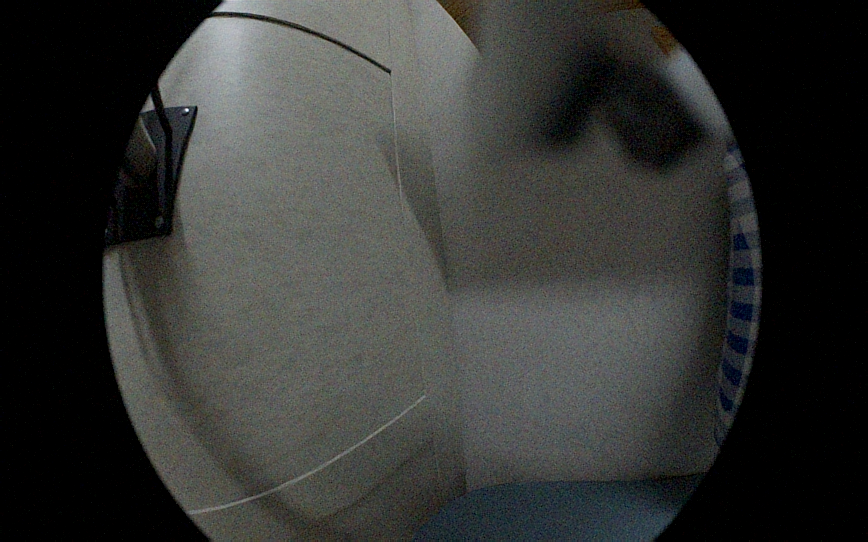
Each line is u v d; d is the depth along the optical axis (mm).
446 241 294
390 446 184
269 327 115
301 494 95
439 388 262
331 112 155
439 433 255
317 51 126
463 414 309
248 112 89
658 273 104
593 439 146
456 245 281
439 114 267
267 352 112
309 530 85
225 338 87
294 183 133
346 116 170
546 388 198
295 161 132
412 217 240
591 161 136
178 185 54
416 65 274
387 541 148
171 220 52
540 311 200
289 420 114
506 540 92
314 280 148
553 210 176
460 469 300
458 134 248
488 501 148
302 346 135
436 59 247
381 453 173
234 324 94
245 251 104
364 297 187
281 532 60
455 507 148
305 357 136
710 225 53
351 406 162
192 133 53
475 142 231
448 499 263
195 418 53
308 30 106
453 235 283
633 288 124
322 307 152
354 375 170
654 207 99
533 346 209
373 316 194
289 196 131
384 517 159
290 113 121
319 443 129
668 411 81
